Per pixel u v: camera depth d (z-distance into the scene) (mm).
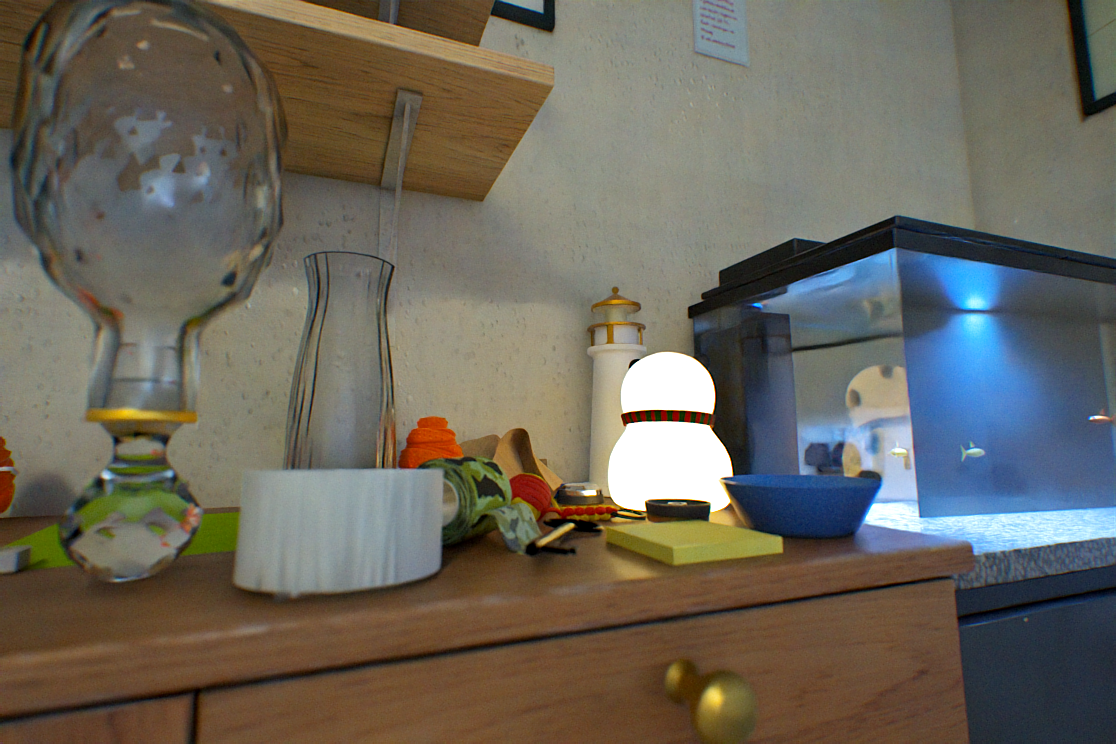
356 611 219
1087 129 953
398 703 225
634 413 507
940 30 1154
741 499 383
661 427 494
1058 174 990
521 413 715
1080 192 959
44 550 345
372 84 486
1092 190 944
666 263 827
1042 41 1020
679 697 267
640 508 487
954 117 1136
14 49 439
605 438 650
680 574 274
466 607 232
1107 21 928
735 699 238
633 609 260
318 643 210
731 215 885
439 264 698
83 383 550
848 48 1039
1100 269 589
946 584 350
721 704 236
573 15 818
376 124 548
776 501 361
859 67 1044
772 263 625
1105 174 928
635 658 266
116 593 247
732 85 919
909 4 1125
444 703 232
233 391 597
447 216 710
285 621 209
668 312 818
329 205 657
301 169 637
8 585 262
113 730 191
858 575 313
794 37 988
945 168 1105
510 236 739
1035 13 1032
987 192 1098
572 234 774
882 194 1025
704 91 895
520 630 239
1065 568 518
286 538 234
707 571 280
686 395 491
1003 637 449
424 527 262
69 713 188
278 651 205
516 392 716
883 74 1068
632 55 850
